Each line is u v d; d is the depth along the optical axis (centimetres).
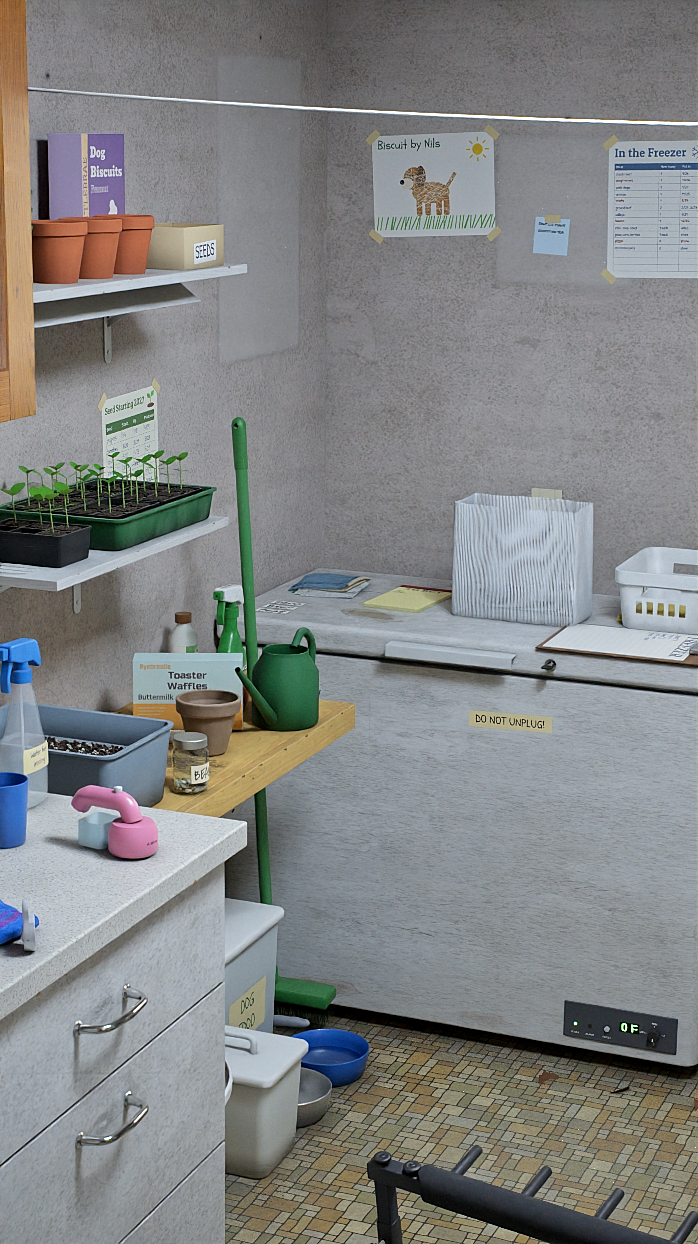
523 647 414.4
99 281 331.9
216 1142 313.2
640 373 454.8
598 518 465.1
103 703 399.6
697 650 406.8
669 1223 367.9
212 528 373.4
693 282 446.5
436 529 480.0
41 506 356.9
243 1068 378.1
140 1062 287.2
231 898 451.3
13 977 249.5
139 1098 283.4
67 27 364.3
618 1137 398.6
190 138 410.1
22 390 300.5
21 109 293.3
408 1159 389.1
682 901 412.9
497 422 469.2
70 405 377.4
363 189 469.8
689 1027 418.2
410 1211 370.7
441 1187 278.9
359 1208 371.5
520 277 460.4
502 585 431.8
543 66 449.1
